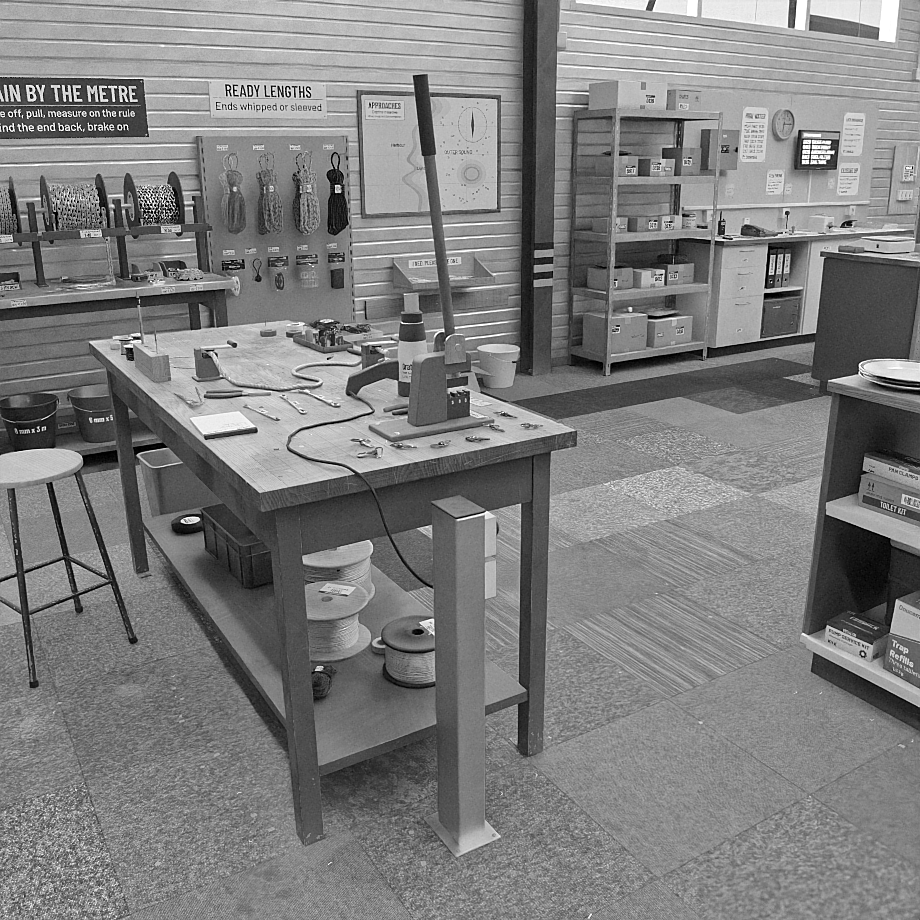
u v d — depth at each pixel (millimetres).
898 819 2063
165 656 2799
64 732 2417
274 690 2260
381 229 5660
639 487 4218
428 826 2072
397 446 1913
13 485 2518
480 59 5704
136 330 5036
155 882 1903
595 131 6319
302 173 5038
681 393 5901
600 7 6056
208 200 4976
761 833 2033
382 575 2889
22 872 1924
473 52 5660
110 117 4662
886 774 2220
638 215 6728
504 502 2052
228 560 2883
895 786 2175
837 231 7395
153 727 2442
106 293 4257
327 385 2473
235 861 1965
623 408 5554
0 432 4797
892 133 8035
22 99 4423
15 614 3060
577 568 3389
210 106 4913
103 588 3251
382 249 5700
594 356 6453
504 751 2338
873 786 2178
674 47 6486
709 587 3226
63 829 2056
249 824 2079
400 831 2056
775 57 7037
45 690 2613
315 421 2132
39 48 4405
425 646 2254
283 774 2253
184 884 1899
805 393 5884
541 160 5957
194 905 1843
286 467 1813
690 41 6543
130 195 4605
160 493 3484
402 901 1856
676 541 3618
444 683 1926
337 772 2260
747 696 2564
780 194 7438
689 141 6768
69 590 3236
